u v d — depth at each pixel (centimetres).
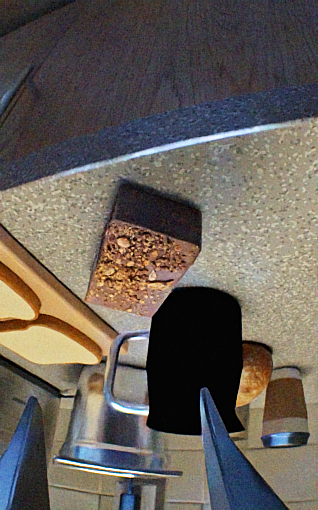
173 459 70.2
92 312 39.4
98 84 39.6
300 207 24.7
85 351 41.7
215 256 30.1
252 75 30.4
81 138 25.8
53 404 66.0
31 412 14.9
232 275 32.2
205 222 27.0
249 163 22.2
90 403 48.1
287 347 44.0
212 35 38.0
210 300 33.2
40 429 15.6
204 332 31.4
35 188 25.3
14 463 12.6
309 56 29.6
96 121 34.6
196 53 36.3
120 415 47.7
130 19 51.3
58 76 46.2
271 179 23.0
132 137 23.5
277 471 61.9
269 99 21.1
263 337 42.0
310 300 34.6
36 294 34.5
